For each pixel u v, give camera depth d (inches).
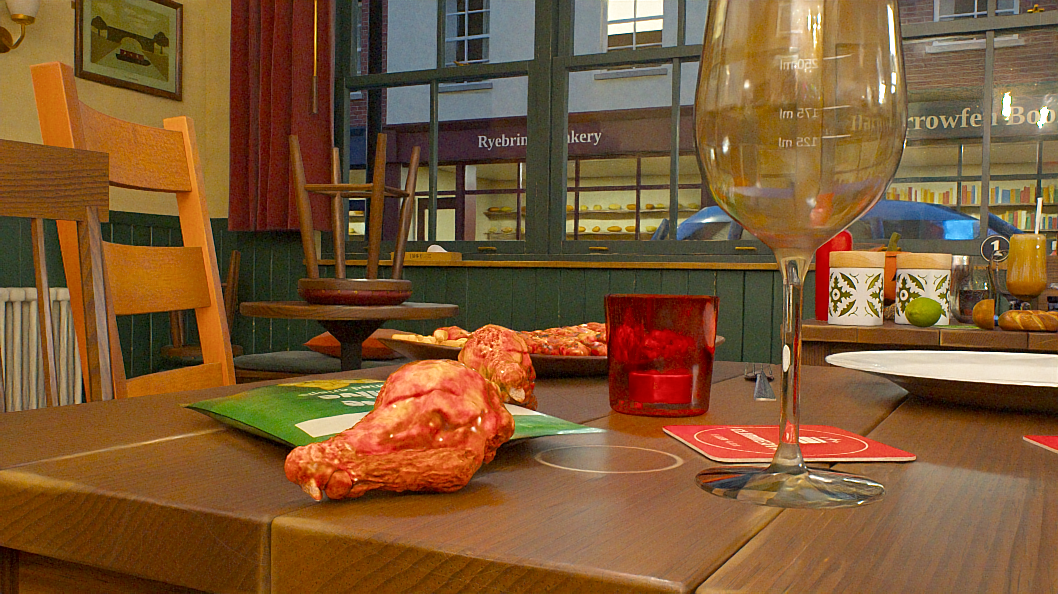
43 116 49.34
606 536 11.45
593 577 10.11
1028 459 17.11
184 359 145.22
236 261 147.07
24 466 15.01
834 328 70.75
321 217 147.08
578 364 28.51
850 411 23.12
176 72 156.39
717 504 13.20
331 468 12.65
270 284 157.77
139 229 151.26
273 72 145.04
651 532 11.67
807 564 10.47
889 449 17.34
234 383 67.23
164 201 155.57
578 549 10.87
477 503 13.02
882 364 28.63
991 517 12.75
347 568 11.58
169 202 156.51
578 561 10.41
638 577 9.94
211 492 13.44
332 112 146.33
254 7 148.31
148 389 57.49
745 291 123.88
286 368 135.05
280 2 144.77
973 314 68.12
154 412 21.00
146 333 153.13
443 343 28.26
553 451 17.06
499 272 139.33
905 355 30.77
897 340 68.95
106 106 144.97
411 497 13.30
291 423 15.99
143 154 61.51
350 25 156.68
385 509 12.59
